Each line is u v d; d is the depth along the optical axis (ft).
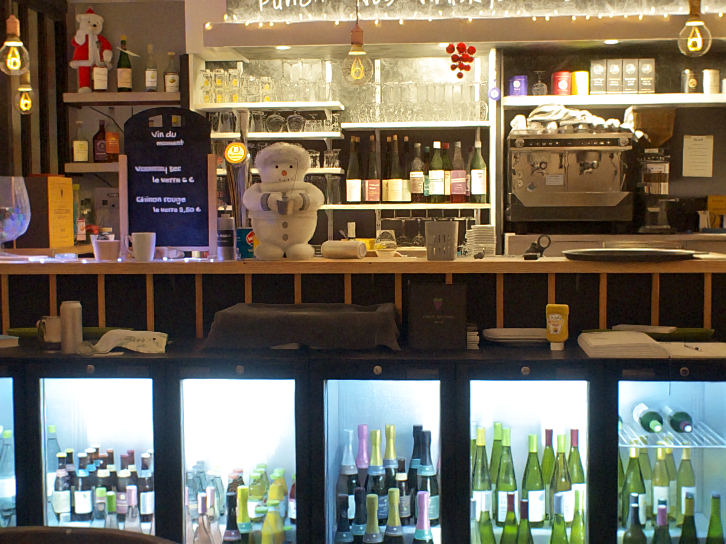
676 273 12.323
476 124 17.853
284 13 17.230
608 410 10.677
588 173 17.674
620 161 17.192
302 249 12.600
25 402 11.146
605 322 12.384
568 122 17.124
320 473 10.930
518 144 16.922
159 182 13.282
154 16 19.020
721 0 16.719
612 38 16.635
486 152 18.720
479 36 16.783
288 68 18.887
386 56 18.569
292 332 11.422
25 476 11.164
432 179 18.011
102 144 18.911
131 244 13.355
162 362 11.026
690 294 12.326
